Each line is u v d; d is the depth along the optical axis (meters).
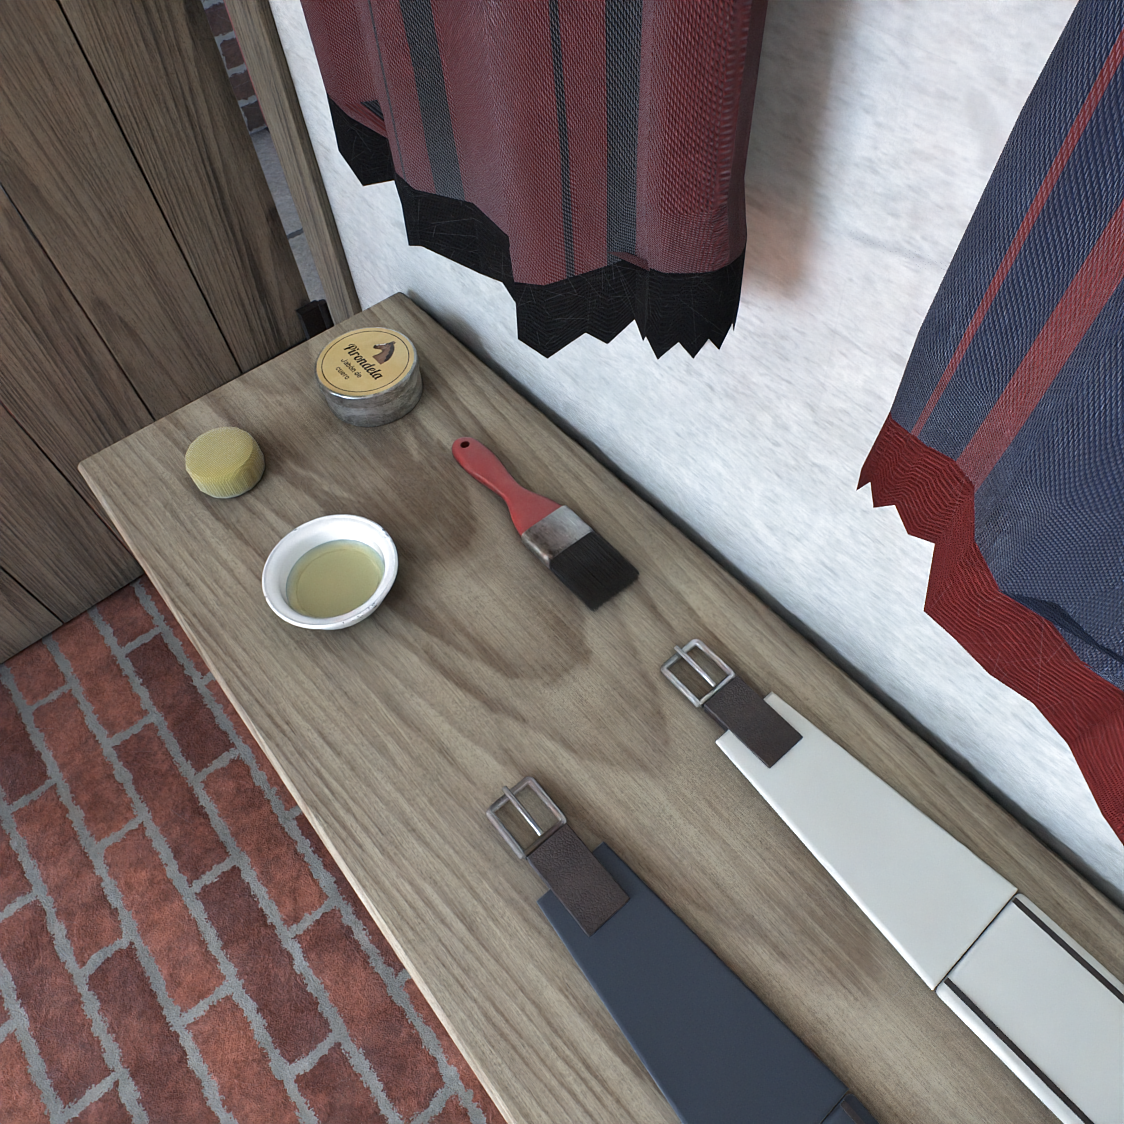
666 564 0.690
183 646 1.193
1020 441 0.277
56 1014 0.933
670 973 0.510
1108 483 0.252
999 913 0.529
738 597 0.669
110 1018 0.928
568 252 0.431
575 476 0.747
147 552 0.720
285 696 0.637
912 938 0.515
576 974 0.520
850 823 0.556
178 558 0.715
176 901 0.996
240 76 1.880
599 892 0.536
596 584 0.663
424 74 0.437
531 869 0.557
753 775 0.577
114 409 1.056
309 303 1.156
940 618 0.342
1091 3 0.208
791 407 0.523
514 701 0.626
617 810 0.577
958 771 0.584
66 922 0.988
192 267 1.010
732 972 0.510
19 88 0.784
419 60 0.432
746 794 0.579
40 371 0.962
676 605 0.667
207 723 1.124
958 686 0.550
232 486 0.734
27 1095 0.890
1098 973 0.500
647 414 0.667
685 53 0.308
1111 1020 0.486
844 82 0.369
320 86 0.801
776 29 0.381
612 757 0.598
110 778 1.086
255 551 0.716
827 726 0.605
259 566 0.707
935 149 0.354
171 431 0.801
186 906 0.992
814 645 0.666
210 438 0.745
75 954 0.967
